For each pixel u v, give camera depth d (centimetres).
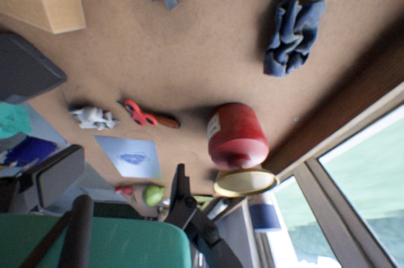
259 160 23.8
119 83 23.7
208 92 24.7
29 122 44.4
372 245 27.5
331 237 35.0
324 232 36.8
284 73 18.8
